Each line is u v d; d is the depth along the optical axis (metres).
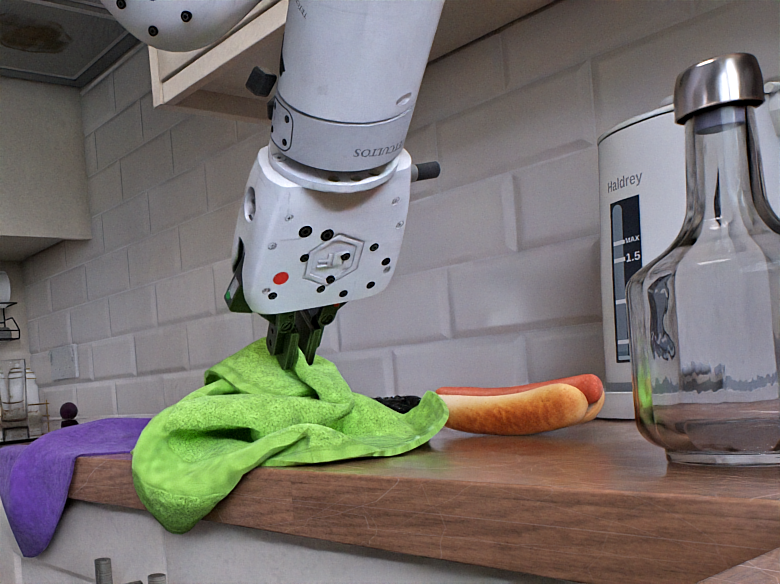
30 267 2.144
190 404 0.509
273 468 0.466
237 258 0.515
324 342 1.213
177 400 1.574
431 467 0.409
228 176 1.384
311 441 0.462
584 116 0.855
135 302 1.684
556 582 0.337
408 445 0.488
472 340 0.996
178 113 1.499
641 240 0.585
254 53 0.940
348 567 0.441
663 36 0.783
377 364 1.126
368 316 1.134
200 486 0.484
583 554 0.307
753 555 0.258
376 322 1.123
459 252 0.999
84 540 0.726
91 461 0.660
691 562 0.274
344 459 0.461
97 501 0.656
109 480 0.635
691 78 0.336
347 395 0.531
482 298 0.975
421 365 1.061
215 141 1.408
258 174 0.445
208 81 0.945
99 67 1.707
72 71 1.722
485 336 0.980
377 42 0.358
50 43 1.577
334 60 0.370
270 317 0.527
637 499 0.288
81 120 1.829
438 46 0.964
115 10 0.363
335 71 0.373
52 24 1.499
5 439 1.015
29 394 1.953
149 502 0.510
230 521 0.500
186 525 0.514
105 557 0.630
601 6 0.831
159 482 0.500
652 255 0.577
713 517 0.267
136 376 1.711
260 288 0.478
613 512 0.296
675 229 0.564
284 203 0.434
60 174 1.794
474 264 0.985
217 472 0.480
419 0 0.347
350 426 0.581
